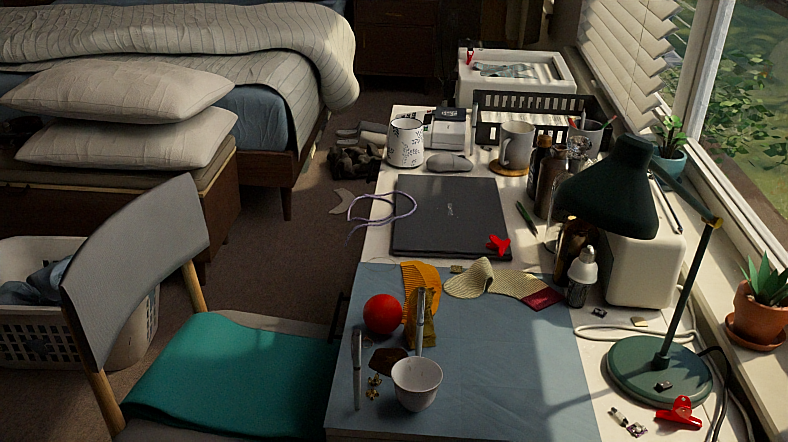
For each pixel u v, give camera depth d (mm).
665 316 1129
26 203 2265
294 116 2597
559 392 965
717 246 1249
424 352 1032
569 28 2532
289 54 2814
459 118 1747
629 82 1766
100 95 2046
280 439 1223
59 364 2018
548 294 1166
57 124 2175
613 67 1901
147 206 1319
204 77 2249
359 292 1163
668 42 1555
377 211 1419
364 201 3028
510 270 1228
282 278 2488
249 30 2786
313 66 2957
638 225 727
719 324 1046
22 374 2014
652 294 1111
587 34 2235
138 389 1285
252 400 1307
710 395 969
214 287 2427
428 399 901
